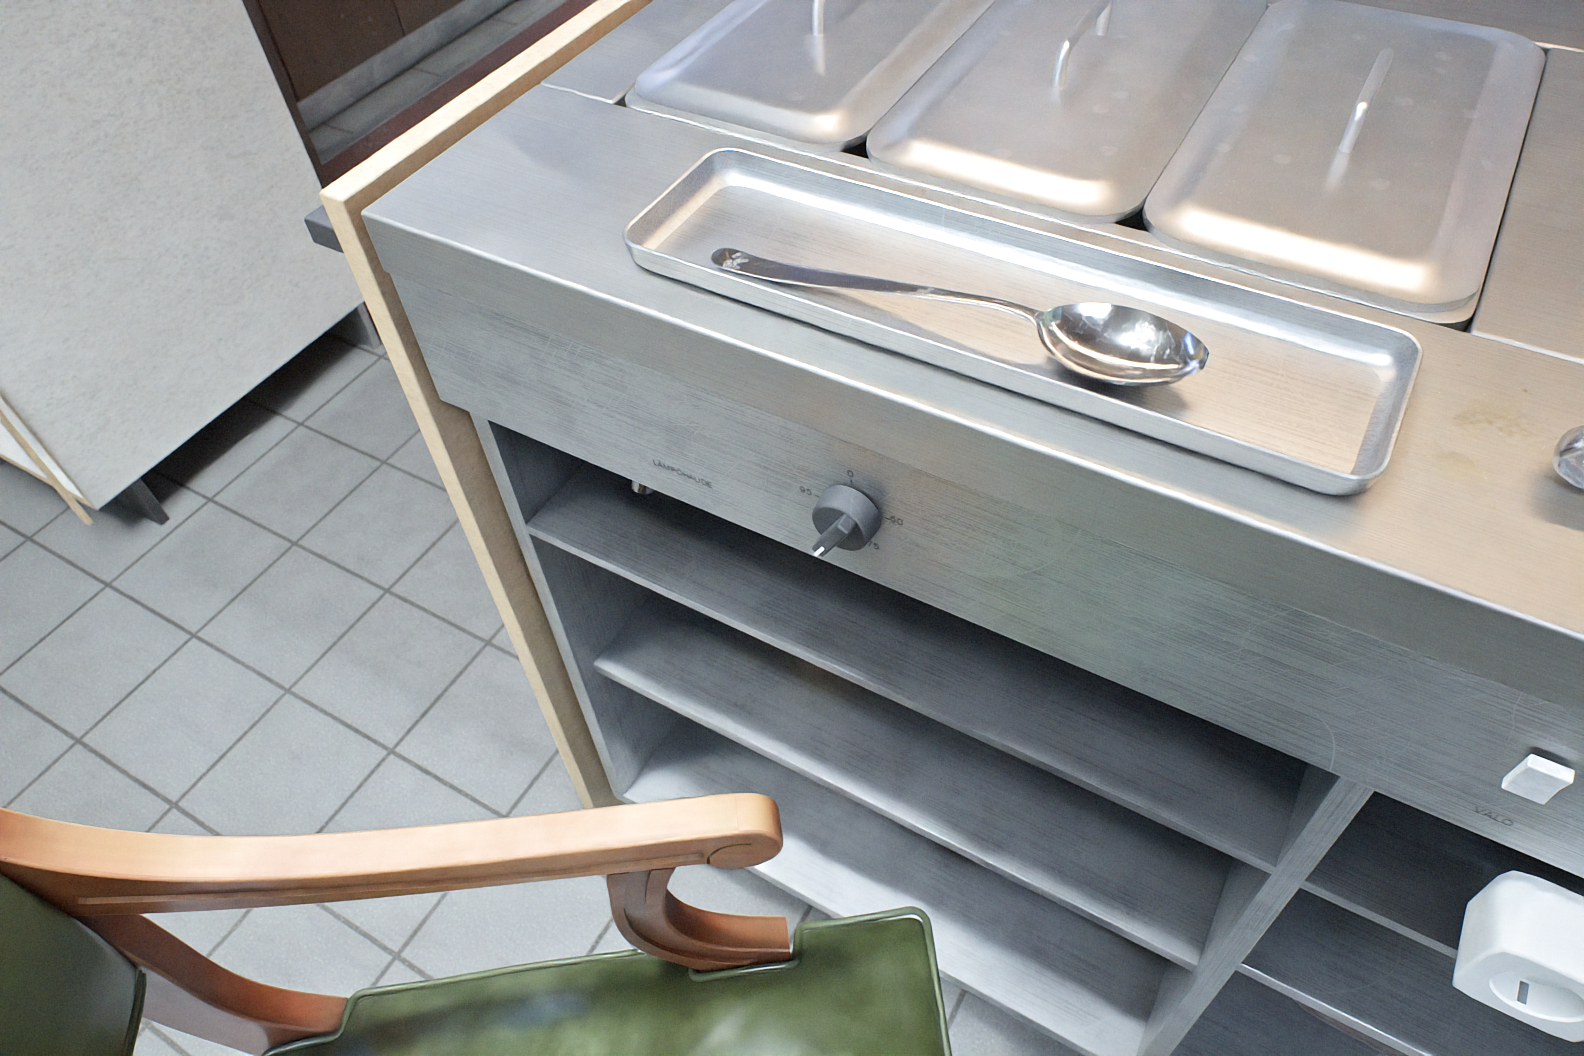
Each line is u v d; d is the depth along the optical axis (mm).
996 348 546
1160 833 948
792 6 788
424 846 602
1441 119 649
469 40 2821
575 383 676
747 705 1052
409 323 756
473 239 635
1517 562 448
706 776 1286
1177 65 706
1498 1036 793
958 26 766
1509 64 688
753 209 636
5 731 1516
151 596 1661
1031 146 652
